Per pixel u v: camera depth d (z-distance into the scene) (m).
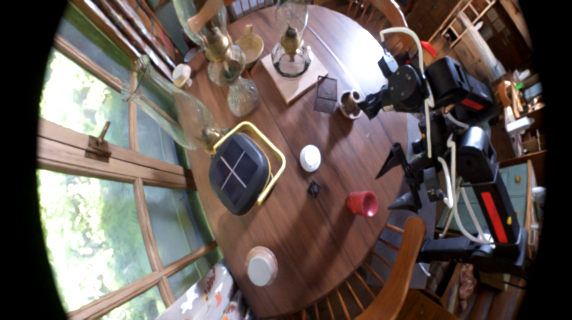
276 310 0.360
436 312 0.508
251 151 0.224
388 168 0.287
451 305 0.504
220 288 0.307
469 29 1.255
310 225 0.416
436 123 0.191
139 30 0.303
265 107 0.493
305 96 0.502
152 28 0.562
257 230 0.412
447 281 0.710
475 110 0.174
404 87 0.199
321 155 0.459
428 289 0.720
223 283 0.331
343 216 0.421
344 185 0.440
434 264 0.814
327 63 0.536
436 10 1.005
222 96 0.505
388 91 0.285
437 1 0.937
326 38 0.569
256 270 0.320
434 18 1.081
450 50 1.704
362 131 0.477
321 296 0.370
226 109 0.493
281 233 0.411
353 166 0.452
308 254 0.399
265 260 0.327
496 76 1.076
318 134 0.473
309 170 0.441
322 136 0.472
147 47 0.358
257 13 0.612
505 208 0.090
